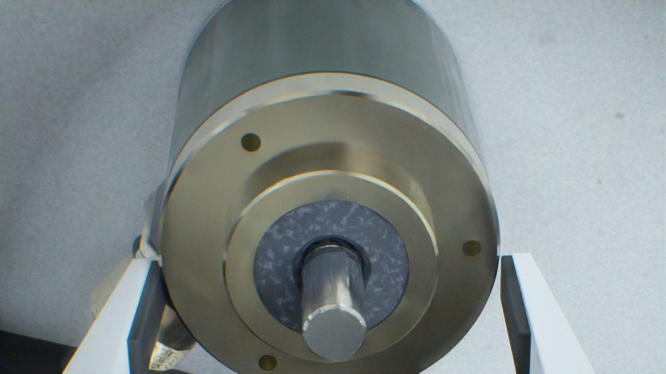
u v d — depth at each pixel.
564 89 0.312
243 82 0.252
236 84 0.253
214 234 0.252
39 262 0.324
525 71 0.309
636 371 0.351
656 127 0.318
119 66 0.302
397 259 0.252
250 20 0.276
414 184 0.251
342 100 0.242
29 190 0.315
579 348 0.227
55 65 0.301
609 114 0.316
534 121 0.315
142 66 0.302
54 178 0.314
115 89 0.304
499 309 0.339
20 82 0.302
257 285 0.252
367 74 0.249
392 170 0.249
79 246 0.323
